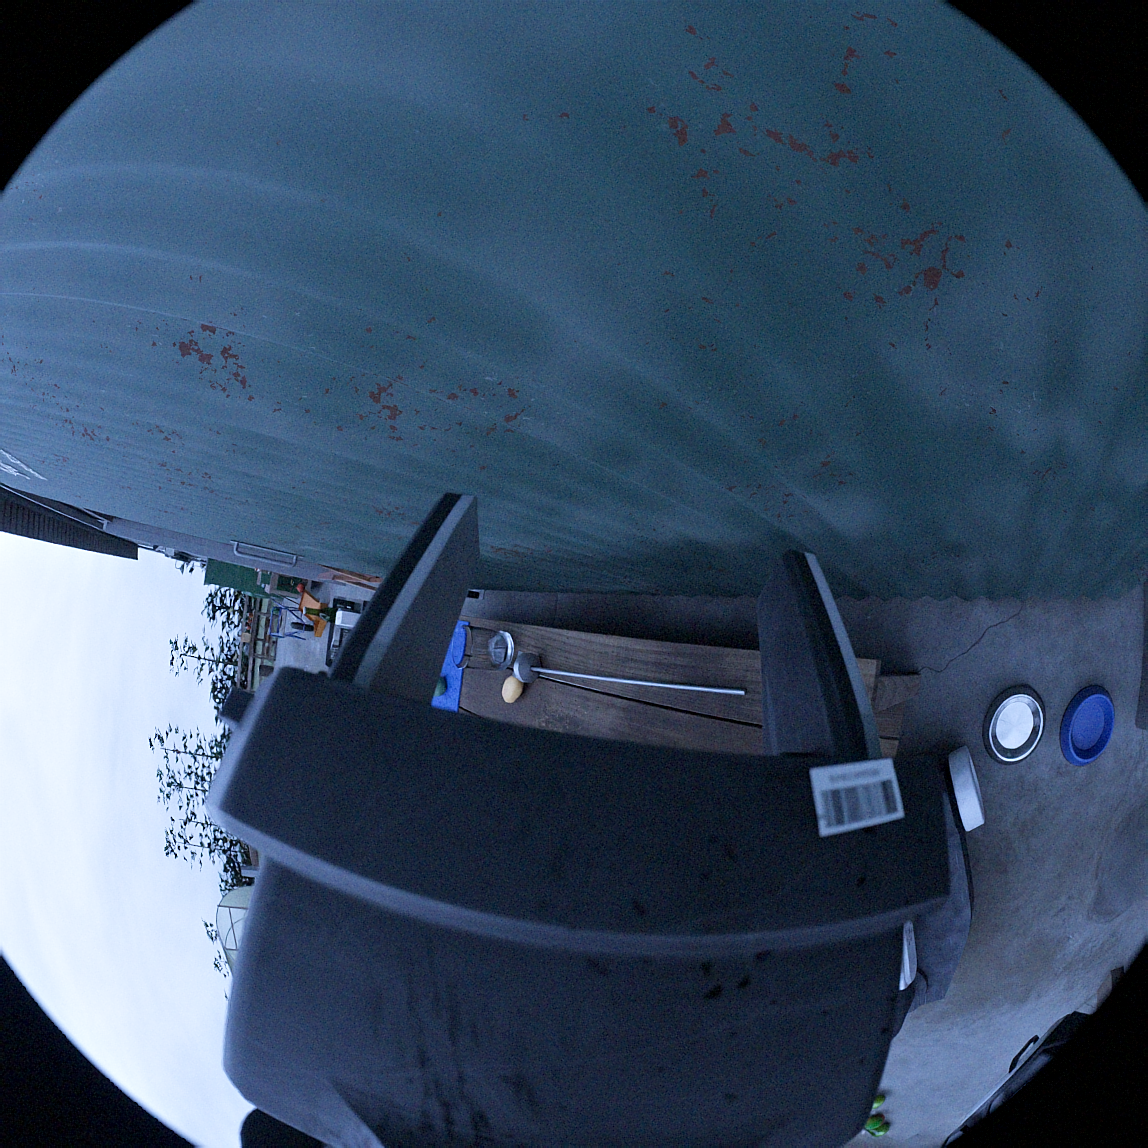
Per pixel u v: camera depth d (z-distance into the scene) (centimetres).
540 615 205.8
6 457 44.1
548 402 35.4
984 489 30.9
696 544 75.1
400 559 8.6
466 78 7.9
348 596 474.4
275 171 10.5
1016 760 58.6
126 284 14.4
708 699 56.7
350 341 26.5
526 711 84.0
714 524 63.3
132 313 18.5
